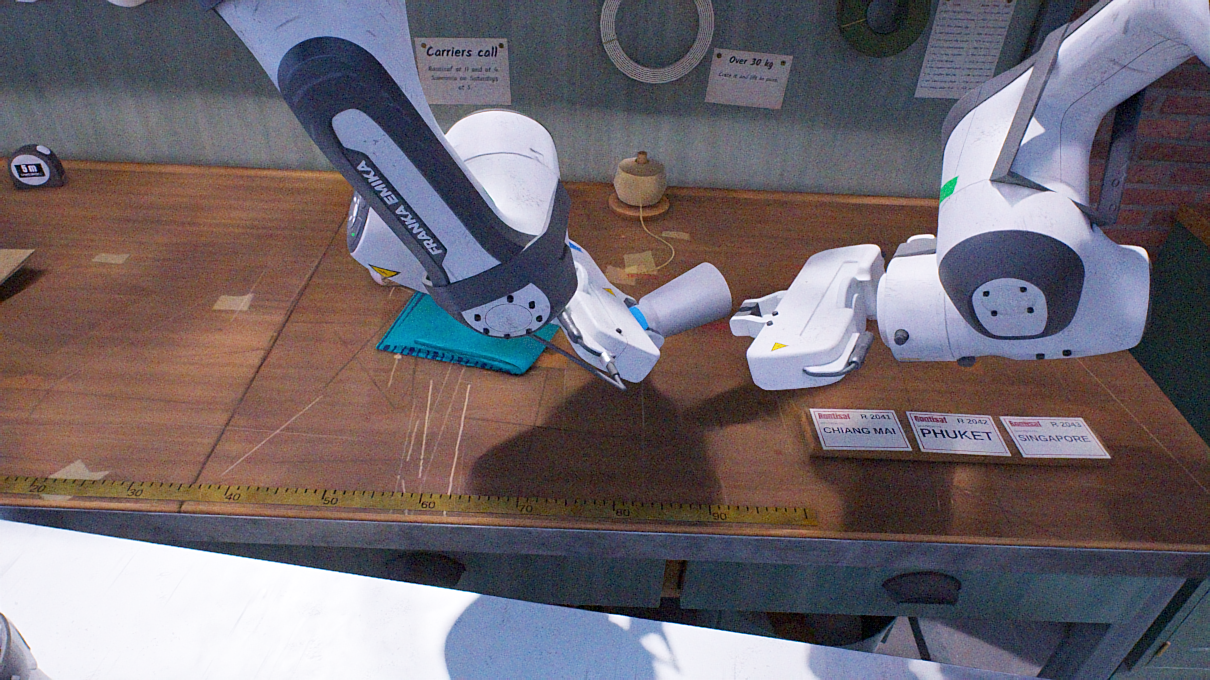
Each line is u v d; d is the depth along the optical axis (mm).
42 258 1145
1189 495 866
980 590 901
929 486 861
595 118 1348
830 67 1291
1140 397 999
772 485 852
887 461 888
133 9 1250
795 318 675
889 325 633
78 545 740
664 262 1210
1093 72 501
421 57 1290
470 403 936
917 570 881
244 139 1379
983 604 917
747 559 821
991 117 555
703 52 1236
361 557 880
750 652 682
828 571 884
